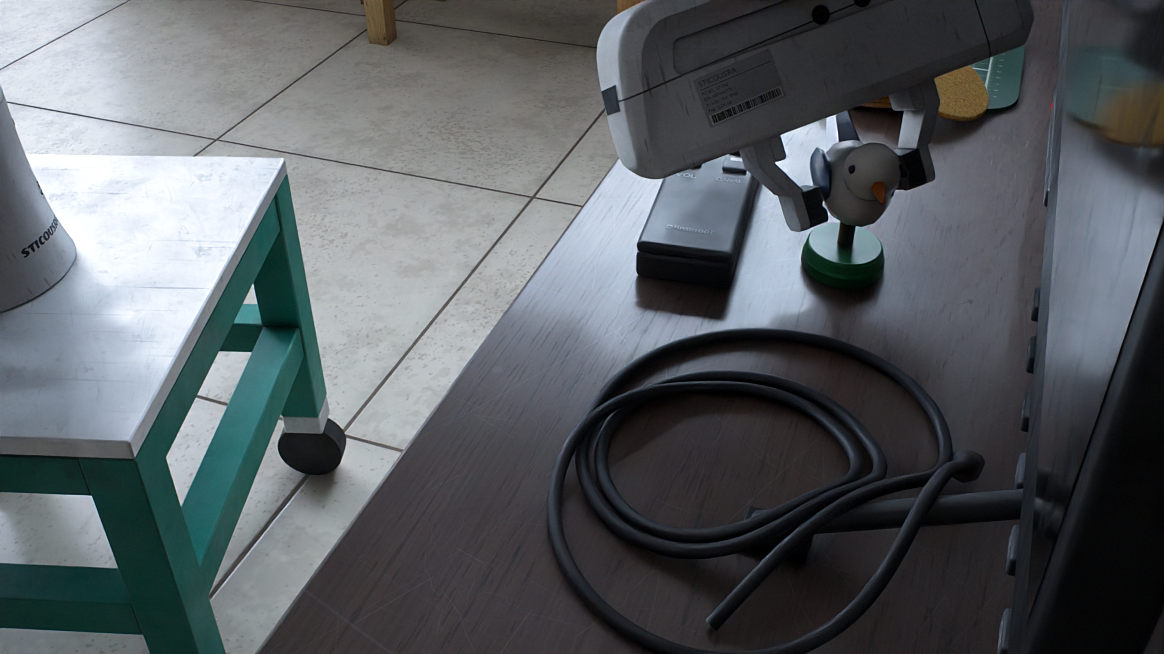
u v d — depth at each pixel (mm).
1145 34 294
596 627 381
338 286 1539
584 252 568
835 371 490
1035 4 838
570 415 468
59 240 894
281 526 1183
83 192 1000
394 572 401
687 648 367
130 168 1034
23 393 775
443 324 1468
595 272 553
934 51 512
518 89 2040
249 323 1119
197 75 2104
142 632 851
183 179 1017
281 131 1915
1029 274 549
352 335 1450
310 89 2048
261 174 1023
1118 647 259
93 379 787
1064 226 405
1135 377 220
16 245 850
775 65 498
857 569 400
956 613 384
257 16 2340
